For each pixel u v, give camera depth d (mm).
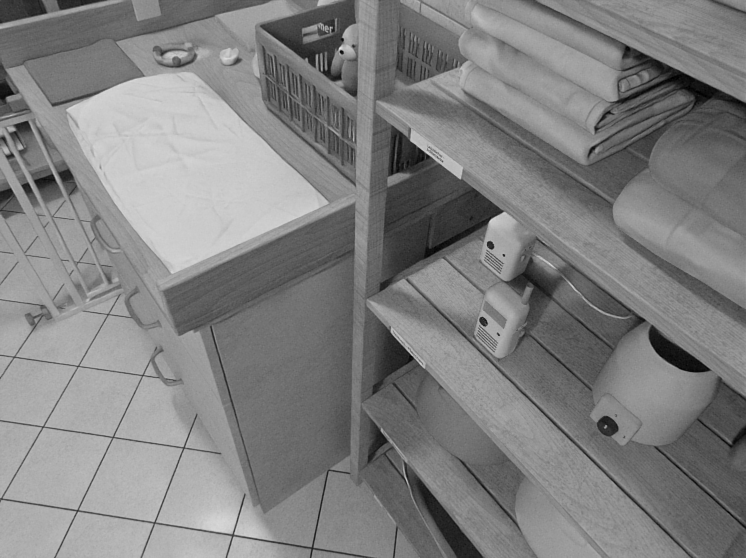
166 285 763
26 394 1698
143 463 1573
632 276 510
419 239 1117
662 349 840
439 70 1156
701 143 439
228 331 932
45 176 2354
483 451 1104
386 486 1453
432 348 900
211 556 1423
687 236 477
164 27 1412
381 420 1189
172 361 1514
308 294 1004
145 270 892
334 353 1193
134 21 1361
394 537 1469
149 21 1382
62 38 1292
